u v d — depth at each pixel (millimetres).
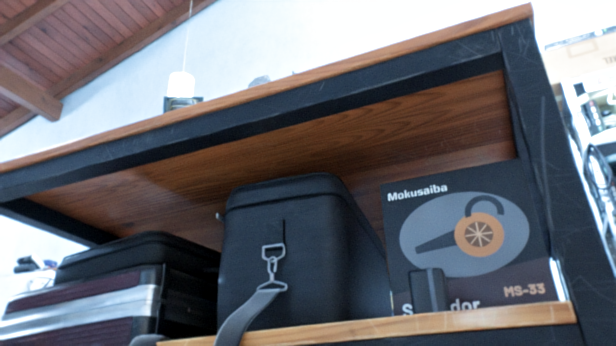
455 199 717
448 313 507
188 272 915
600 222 2484
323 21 3933
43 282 2690
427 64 654
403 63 671
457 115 811
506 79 669
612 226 2155
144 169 955
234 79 4077
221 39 4371
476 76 723
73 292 871
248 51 4154
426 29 3469
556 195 516
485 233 680
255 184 788
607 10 2973
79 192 1039
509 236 666
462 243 686
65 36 4602
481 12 3338
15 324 916
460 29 649
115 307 806
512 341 475
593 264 476
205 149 892
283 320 666
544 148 542
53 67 4819
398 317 525
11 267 4204
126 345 760
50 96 4824
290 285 683
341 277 680
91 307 834
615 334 447
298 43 3945
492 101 779
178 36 4654
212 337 608
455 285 666
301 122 748
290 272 693
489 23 634
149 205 1105
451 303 658
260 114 741
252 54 4117
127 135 846
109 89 4744
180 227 1226
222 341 591
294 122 748
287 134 852
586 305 464
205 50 4398
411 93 689
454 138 875
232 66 4157
